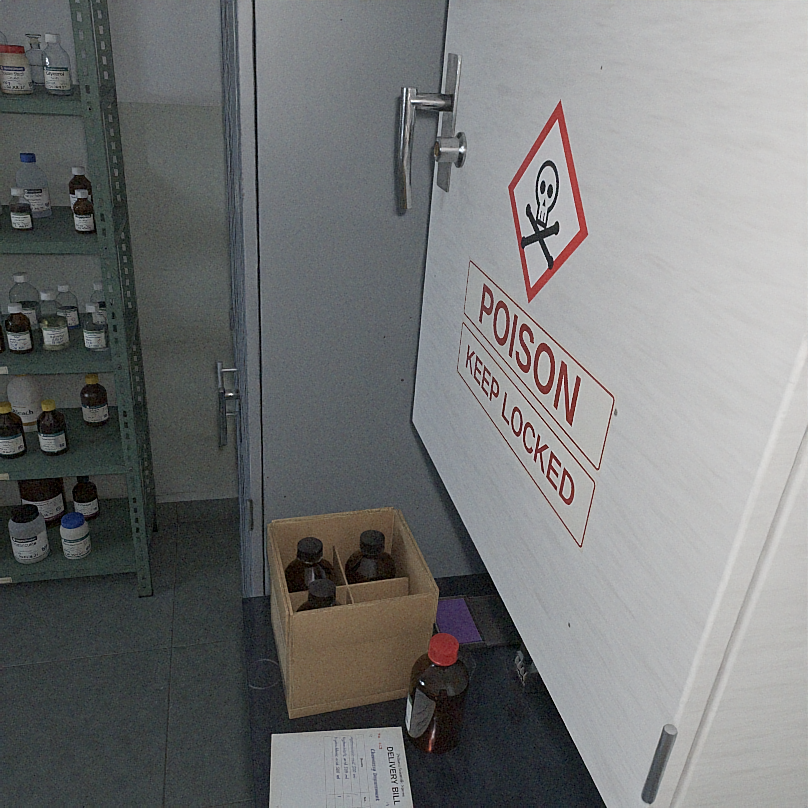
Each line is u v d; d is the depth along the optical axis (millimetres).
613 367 467
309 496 1255
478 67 675
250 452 1193
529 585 613
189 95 2186
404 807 946
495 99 639
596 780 514
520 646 1109
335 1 925
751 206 342
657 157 412
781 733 444
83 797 1853
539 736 1055
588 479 504
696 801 458
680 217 394
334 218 1048
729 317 360
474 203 701
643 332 432
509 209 619
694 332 386
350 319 1124
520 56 584
